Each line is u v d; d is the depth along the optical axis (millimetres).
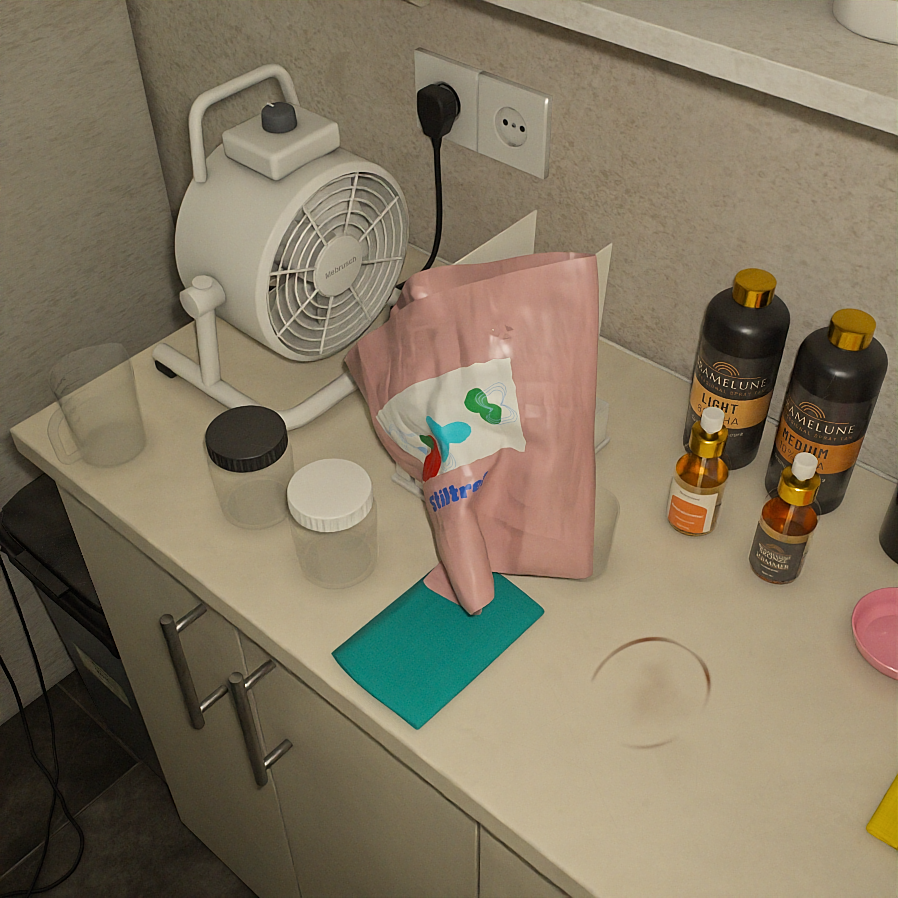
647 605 876
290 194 922
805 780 763
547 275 796
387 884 1068
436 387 807
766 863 720
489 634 847
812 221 904
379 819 979
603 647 847
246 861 1433
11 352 1498
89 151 1447
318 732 965
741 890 707
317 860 1194
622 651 844
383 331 863
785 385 1016
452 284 822
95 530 1095
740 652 842
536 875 806
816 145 866
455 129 1114
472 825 839
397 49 1124
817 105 631
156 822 1690
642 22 680
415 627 853
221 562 916
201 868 1636
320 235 962
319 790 1054
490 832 822
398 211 1031
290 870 1300
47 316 1516
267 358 1112
